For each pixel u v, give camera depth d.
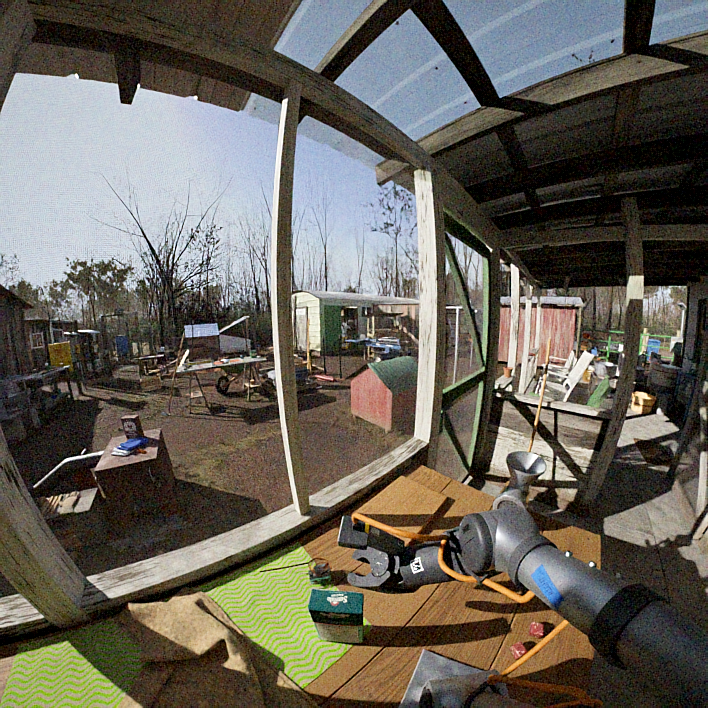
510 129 0.690
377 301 10.885
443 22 0.290
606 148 0.595
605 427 1.061
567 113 0.508
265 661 0.209
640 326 0.837
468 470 1.795
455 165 1.090
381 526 0.213
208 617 0.256
